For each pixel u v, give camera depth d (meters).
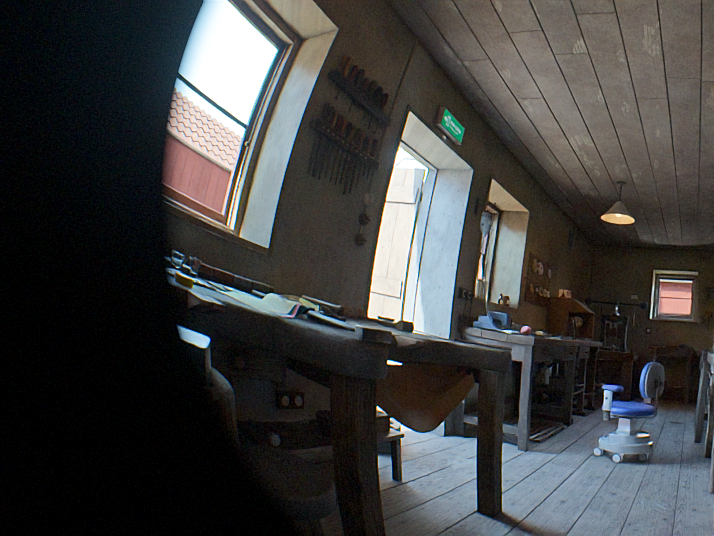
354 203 1.917
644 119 3.261
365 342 0.877
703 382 3.714
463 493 1.678
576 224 6.323
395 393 1.294
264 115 1.459
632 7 2.110
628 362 6.058
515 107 3.175
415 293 2.977
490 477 1.550
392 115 2.201
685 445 3.455
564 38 2.378
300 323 0.802
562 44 2.433
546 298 5.067
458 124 2.911
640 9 2.122
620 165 4.135
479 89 2.934
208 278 0.858
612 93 2.937
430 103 2.594
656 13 2.145
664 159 3.935
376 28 1.921
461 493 1.671
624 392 5.927
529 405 2.850
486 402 1.659
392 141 2.227
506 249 4.404
